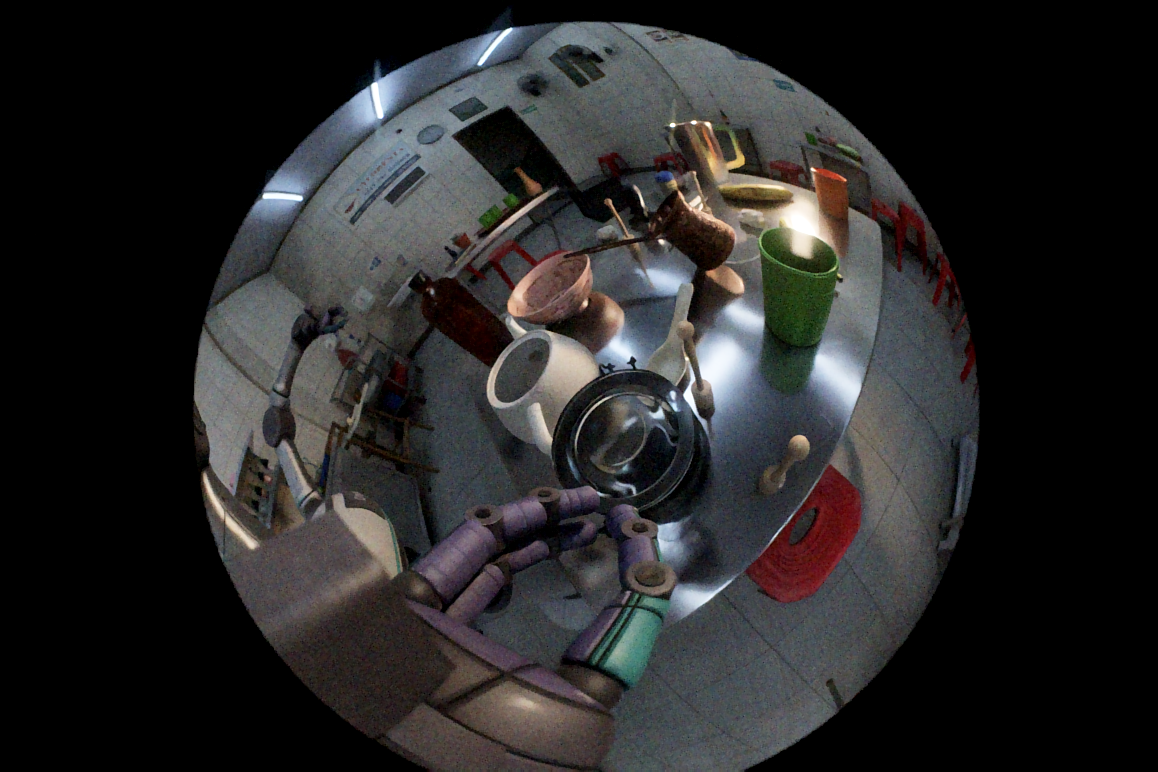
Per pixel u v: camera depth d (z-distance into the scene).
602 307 0.367
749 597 0.592
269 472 0.604
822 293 0.132
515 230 3.006
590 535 0.089
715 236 0.235
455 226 2.514
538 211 3.712
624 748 0.317
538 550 0.078
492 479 1.391
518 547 0.075
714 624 0.602
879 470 0.467
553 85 1.236
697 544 0.187
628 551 0.066
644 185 2.300
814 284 0.128
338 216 1.296
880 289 0.138
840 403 0.159
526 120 1.729
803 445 0.090
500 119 2.108
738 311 0.254
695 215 0.229
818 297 0.137
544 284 0.426
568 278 0.414
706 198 0.375
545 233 2.776
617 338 0.326
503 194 2.533
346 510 0.210
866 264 0.155
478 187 2.281
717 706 0.355
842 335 0.172
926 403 0.313
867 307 0.153
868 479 0.492
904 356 0.452
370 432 1.494
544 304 0.425
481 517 0.065
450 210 2.315
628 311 0.338
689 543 0.191
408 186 1.704
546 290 0.429
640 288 0.347
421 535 1.262
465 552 0.052
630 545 0.068
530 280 0.415
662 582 0.050
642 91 1.008
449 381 2.178
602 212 2.036
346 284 2.017
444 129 1.299
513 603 0.417
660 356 0.272
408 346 3.165
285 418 0.252
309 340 0.299
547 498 0.081
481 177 2.190
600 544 0.228
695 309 0.285
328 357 1.836
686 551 0.189
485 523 0.063
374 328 2.668
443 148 1.555
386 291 2.493
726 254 0.246
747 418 0.209
